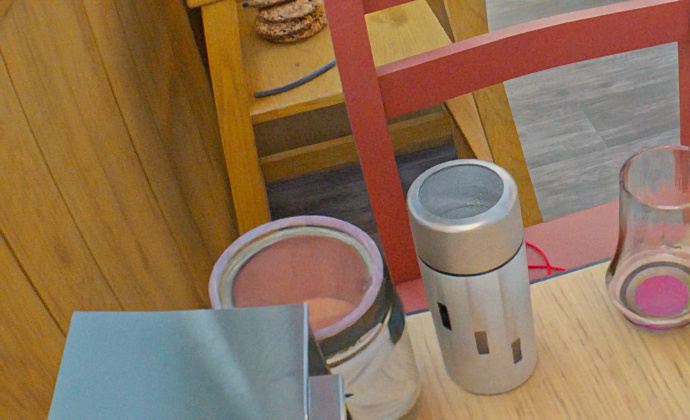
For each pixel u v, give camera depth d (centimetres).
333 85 108.3
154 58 112.4
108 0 91.5
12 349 39.2
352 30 72.7
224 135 100.1
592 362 39.0
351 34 72.8
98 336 23.8
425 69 77.3
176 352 23.6
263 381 22.7
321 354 27.1
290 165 155.8
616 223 89.7
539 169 170.2
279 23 118.9
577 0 238.2
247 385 22.5
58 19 70.0
